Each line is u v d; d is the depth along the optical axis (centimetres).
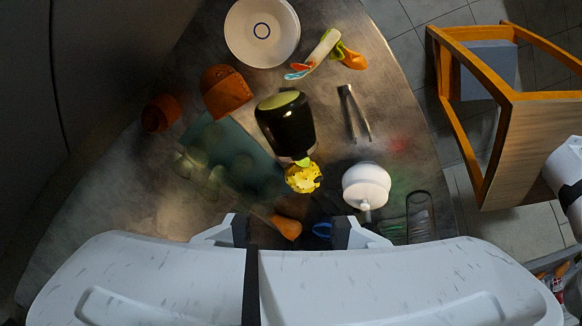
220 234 10.7
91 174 36.6
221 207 64.4
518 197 43.1
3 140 8.9
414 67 99.8
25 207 18.9
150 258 6.6
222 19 28.7
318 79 33.3
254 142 46.9
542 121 27.1
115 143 43.5
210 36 31.2
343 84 32.9
